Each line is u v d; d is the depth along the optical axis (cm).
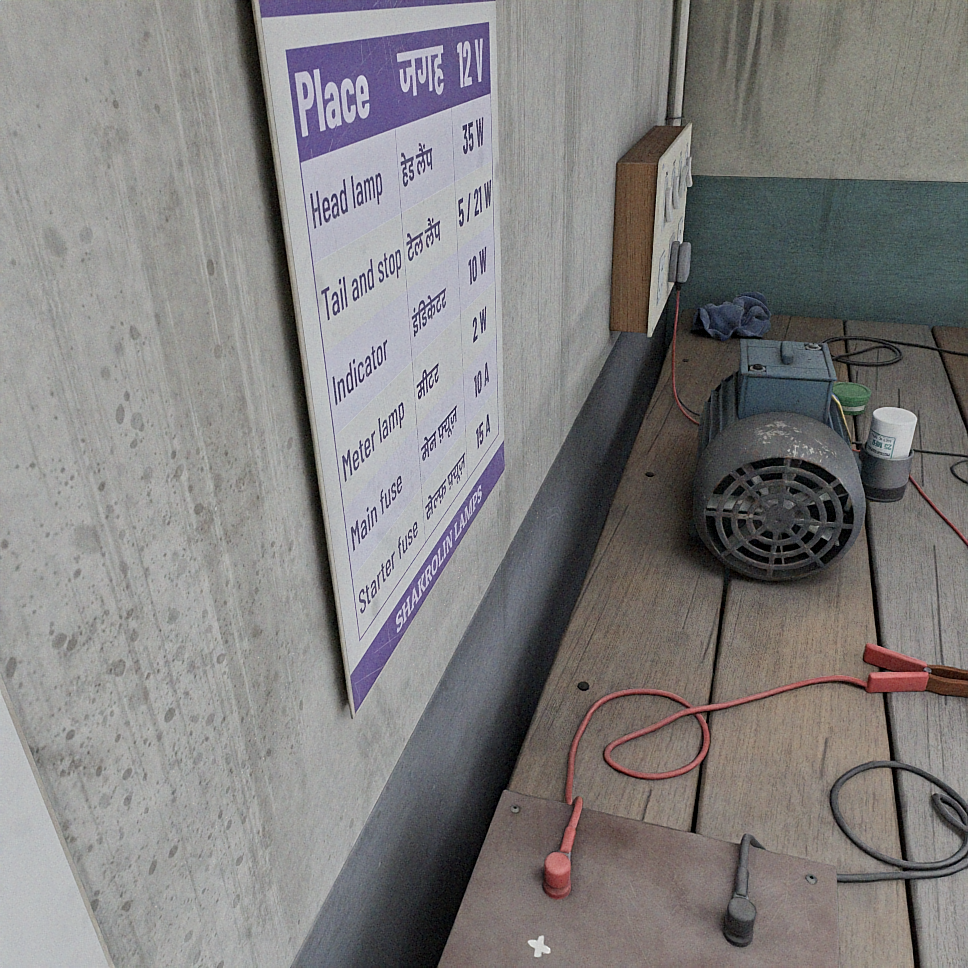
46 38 21.0
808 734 69.9
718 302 162.8
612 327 104.8
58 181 21.9
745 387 86.5
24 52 20.5
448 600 57.2
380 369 40.2
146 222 25.2
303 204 31.9
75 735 25.0
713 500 85.8
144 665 27.6
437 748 59.0
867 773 66.3
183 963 32.0
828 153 145.6
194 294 27.7
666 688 75.0
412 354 43.8
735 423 86.2
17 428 21.6
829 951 46.5
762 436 81.2
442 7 41.9
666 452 112.7
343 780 44.2
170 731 29.4
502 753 78.2
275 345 32.8
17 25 20.2
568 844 51.8
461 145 46.7
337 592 38.8
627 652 79.2
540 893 50.0
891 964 53.5
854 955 54.0
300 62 30.5
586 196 83.0
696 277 161.9
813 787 65.3
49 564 23.2
